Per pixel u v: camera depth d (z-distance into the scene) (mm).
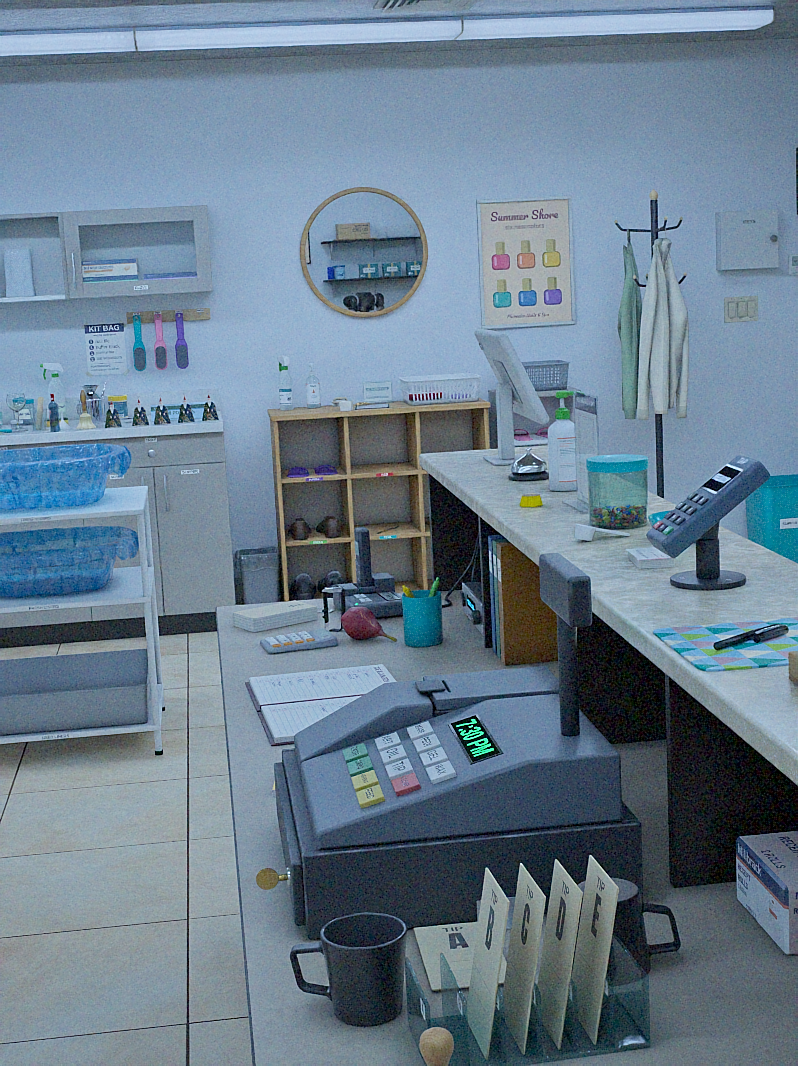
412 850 1816
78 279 6626
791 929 1712
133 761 5020
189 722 5420
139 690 5044
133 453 6517
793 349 7350
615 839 1846
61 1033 3243
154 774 4880
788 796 1916
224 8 5483
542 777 1830
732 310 7273
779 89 7142
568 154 7067
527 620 2981
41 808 4622
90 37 5783
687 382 6862
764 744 1470
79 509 4985
